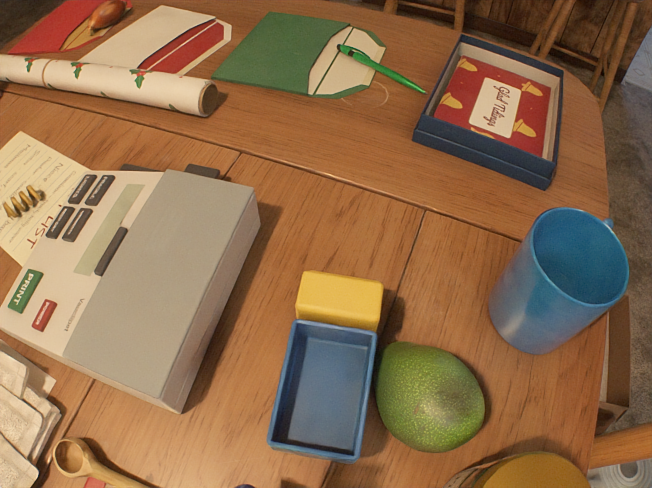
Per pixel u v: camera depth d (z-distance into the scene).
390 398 0.250
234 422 0.297
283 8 0.617
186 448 0.285
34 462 0.259
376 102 0.487
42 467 0.265
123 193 0.354
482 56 0.530
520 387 0.312
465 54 0.539
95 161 0.434
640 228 1.348
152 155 0.438
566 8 1.290
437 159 0.439
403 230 0.390
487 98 0.483
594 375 0.315
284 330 0.337
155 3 0.645
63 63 0.480
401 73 0.522
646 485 0.640
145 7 0.638
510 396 0.308
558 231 0.309
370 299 0.280
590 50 1.819
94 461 0.258
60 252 0.330
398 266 0.369
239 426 0.295
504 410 0.302
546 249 0.330
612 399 0.866
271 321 0.341
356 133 0.457
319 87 0.499
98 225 0.338
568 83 0.536
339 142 0.449
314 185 0.416
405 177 0.424
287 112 0.475
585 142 0.468
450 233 0.389
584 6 1.658
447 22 2.040
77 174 0.423
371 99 0.490
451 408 0.229
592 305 0.246
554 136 0.433
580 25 1.743
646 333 1.127
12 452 0.247
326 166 0.430
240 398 0.307
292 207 0.402
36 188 0.413
